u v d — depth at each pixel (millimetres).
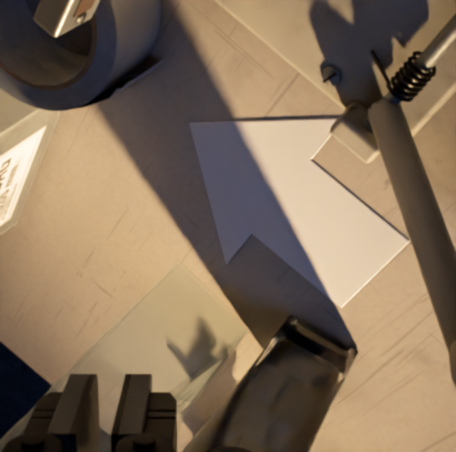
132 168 537
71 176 565
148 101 505
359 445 572
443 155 437
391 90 390
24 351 691
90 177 558
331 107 452
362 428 562
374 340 520
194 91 486
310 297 525
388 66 406
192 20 463
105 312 620
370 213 473
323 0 404
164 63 486
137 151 528
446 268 342
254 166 492
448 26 367
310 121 461
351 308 515
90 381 219
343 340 531
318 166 473
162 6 467
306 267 513
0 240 633
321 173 474
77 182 566
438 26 386
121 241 575
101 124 530
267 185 495
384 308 504
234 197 511
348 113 410
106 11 430
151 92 500
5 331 688
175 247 555
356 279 501
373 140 406
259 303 547
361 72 414
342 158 465
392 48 401
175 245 554
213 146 498
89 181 560
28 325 670
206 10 456
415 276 482
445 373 508
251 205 508
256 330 561
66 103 474
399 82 386
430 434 538
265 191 498
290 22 418
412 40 394
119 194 554
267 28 425
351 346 530
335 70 418
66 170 564
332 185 475
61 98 473
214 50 466
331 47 414
